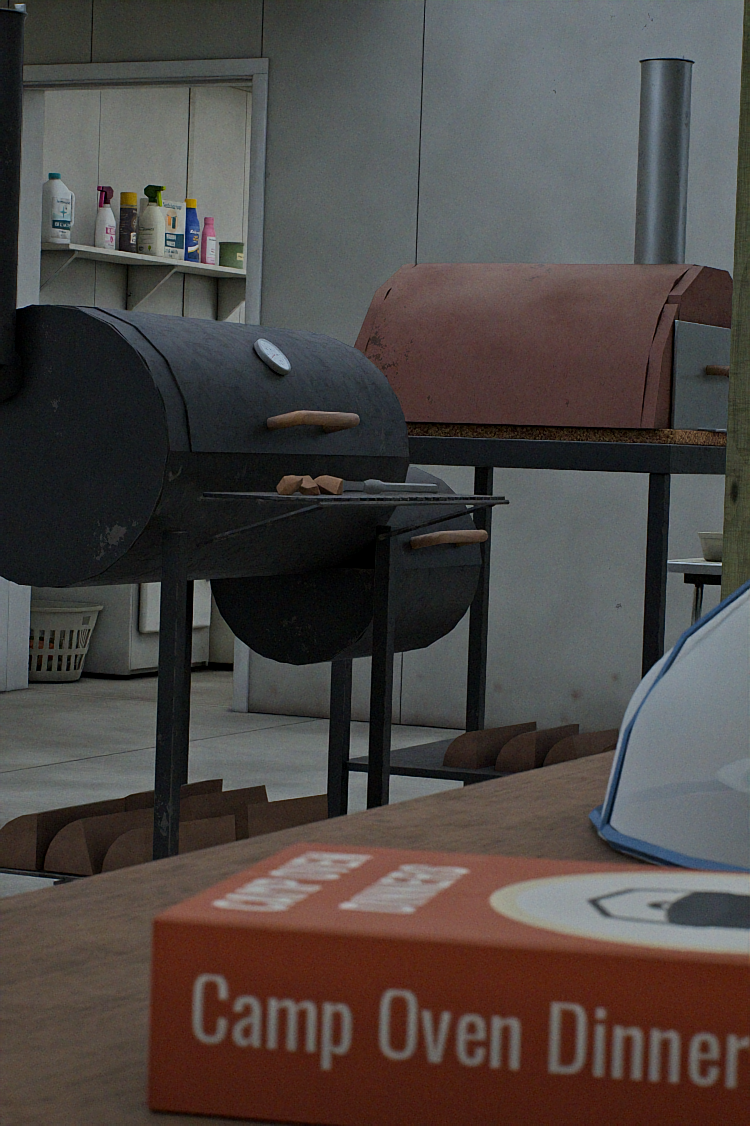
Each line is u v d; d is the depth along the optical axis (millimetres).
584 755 5915
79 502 4206
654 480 5685
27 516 4245
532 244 8618
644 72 6038
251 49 9014
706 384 5961
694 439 5821
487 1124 533
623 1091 526
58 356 4216
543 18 8586
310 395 4603
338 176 8893
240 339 4528
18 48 4180
